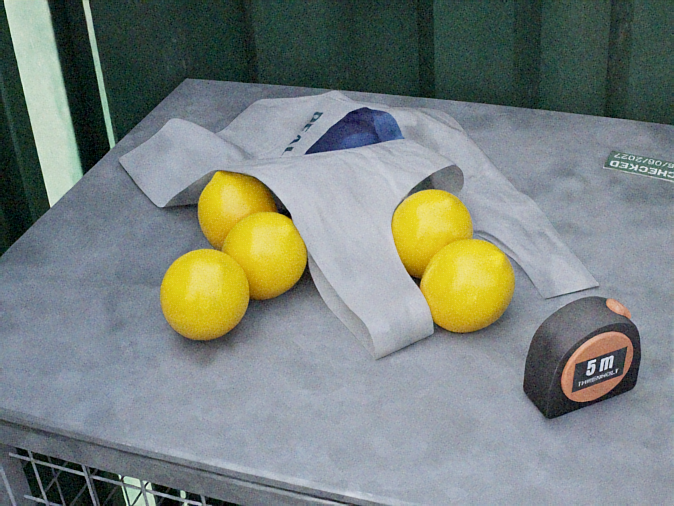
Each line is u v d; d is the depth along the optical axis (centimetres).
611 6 92.8
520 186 85.3
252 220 72.3
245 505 67.9
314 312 73.6
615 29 93.4
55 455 73.5
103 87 123.4
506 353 67.4
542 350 60.2
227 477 67.2
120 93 119.5
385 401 64.9
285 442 62.8
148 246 83.4
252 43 109.5
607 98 98.2
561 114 95.9
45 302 78.2
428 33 100.7
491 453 59.9
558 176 86.1
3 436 74.9
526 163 88.5
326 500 64.5
